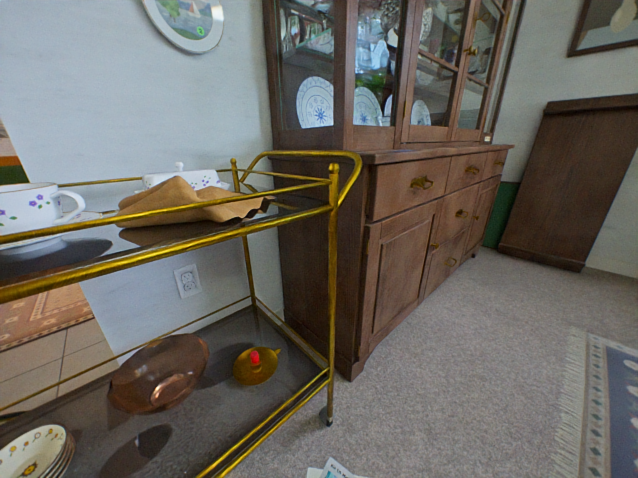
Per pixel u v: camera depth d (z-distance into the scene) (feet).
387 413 2.453
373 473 2.000
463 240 4.274
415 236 2.739
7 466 1.339
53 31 1.501
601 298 4.096
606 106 4.191
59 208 0.883
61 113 1.628
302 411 2.497
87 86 1.675
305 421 2.404
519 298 4.175
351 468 2.037
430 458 2.084
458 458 2.075
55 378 2.912
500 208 5.899
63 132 1.660
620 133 4.243
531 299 4.138
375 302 2.546
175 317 2.595
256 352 2.067
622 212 4.587
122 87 1.799
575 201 4.785
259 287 3.278
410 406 2.512
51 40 1.506
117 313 2.207
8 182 6.411
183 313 2.645
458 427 2.307
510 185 5.710
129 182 1.995
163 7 1.794
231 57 2.244
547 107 4.911
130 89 1.833
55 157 1.668
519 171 5.611
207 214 1.037
